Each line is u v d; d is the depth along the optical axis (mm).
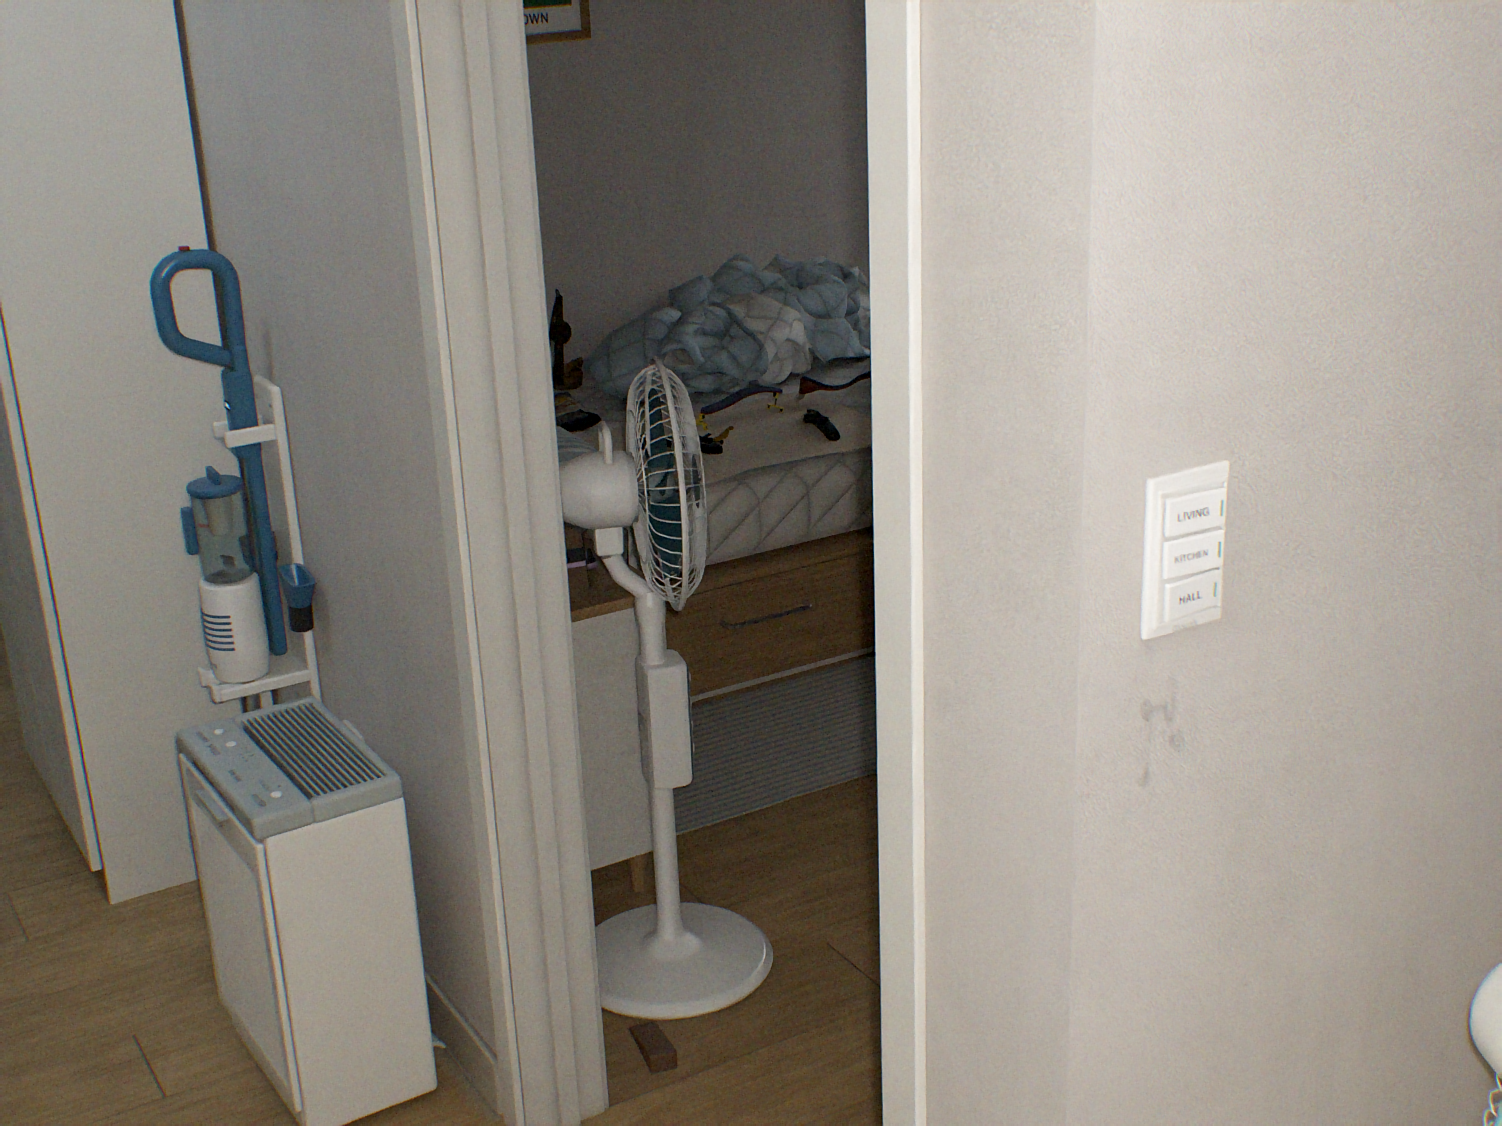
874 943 3086
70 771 3229
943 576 1432
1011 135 1250
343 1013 2614
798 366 4538
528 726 2428
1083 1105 1452
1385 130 1310
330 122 2435
